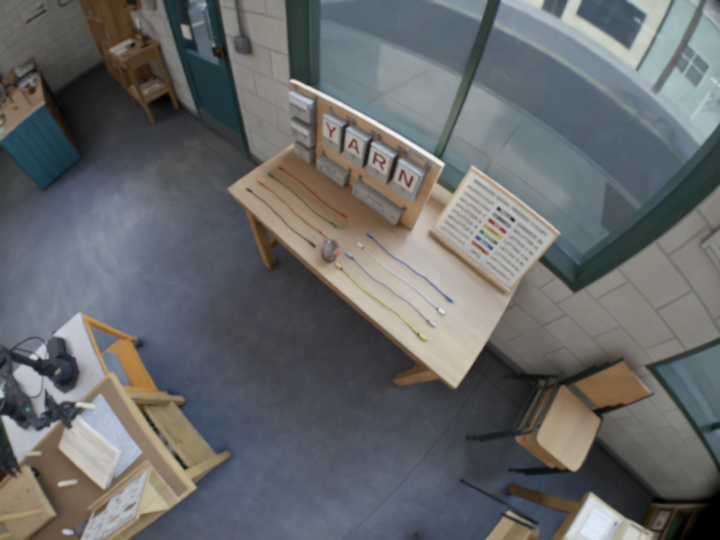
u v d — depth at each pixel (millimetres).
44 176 2412
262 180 1375
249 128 2238
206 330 1850
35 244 2145
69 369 1022
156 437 893
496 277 1102
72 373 1031
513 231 1011
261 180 1375
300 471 1426
